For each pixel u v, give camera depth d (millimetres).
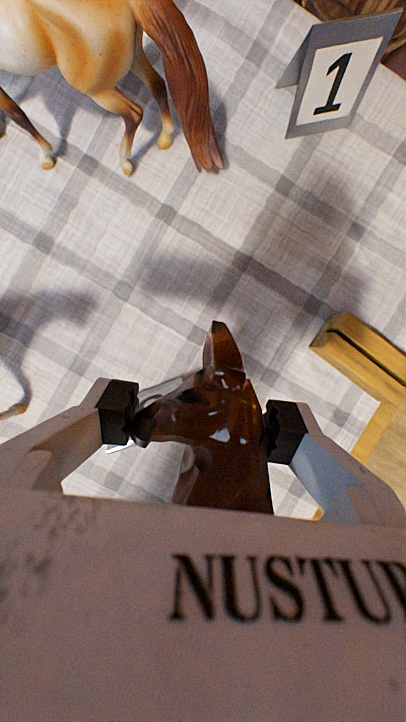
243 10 218
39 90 215
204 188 226
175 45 128
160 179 223
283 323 235
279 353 236
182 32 125
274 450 84
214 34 220
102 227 222
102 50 122
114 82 144
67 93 217
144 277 227
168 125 201
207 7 219
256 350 235
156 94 176
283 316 235
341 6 495
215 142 179
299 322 236
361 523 55
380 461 1030
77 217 222
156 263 227
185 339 231
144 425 81
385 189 235
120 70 136
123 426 80
